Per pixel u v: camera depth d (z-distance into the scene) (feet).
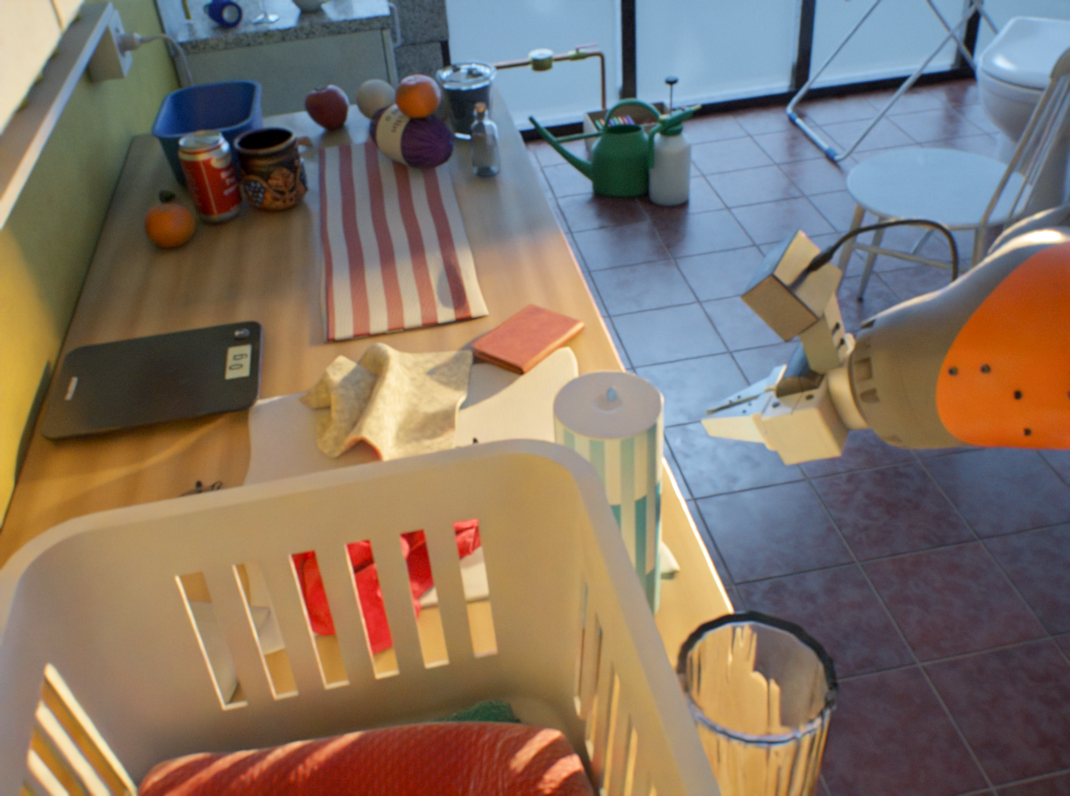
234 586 2.147
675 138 10.506
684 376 8.442
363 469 2.095
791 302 2.251
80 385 3.608
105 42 4.880
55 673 1.970
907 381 2.186
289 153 4.592
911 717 5.739
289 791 2.083
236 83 5.311
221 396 3.489
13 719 1.766
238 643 2.228
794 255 2.314
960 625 6.219
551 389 3.472
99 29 4.034
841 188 10.886
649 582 2.544
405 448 3.261
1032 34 9.503
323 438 3.312
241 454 3.325
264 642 2.686
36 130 3.142
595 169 11.080
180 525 2.045
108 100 5.232
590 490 1.991
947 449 7.488
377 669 2.591
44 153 4.109
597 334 3.724
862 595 6.463
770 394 2.523
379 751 2.140
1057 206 10.070
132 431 3.469
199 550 2.084
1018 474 7.223
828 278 2.346
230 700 2.551
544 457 2.084
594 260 10.084
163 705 2.269
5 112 0.821
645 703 1.645
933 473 7.298
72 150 4.490
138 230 4.684
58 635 2.016
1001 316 2.034
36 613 1.953
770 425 2.405
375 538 2.150
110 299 4.198
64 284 4.102
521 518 2.186
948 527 6.871
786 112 12.599
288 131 4.688
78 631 2.068
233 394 3.493
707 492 7.314
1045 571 6.500
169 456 3.345
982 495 7.086
